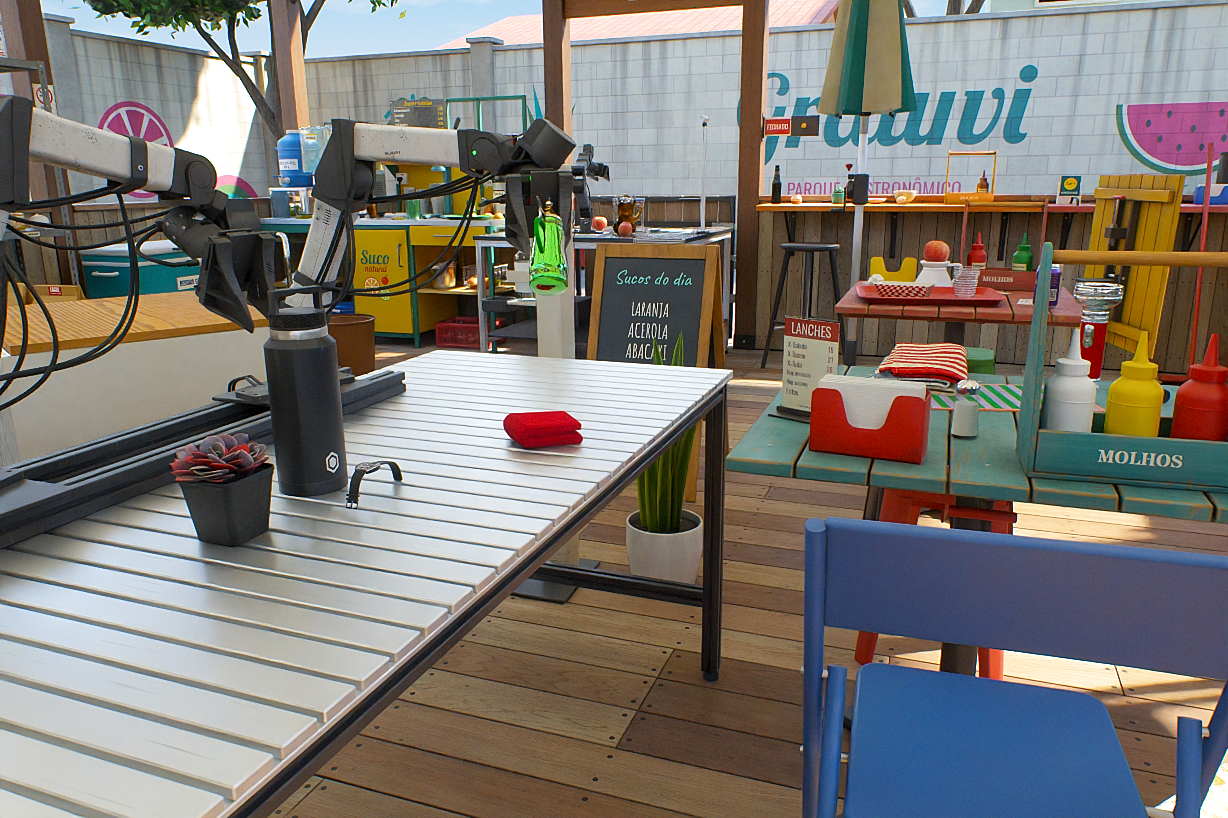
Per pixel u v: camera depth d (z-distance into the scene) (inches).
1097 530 114.32
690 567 96.59
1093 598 33.19
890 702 45.58
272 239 47.53
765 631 89.97
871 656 82.69
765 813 64.34
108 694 28.60
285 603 35.01
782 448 51.59
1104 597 33.02
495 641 88.55
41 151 40.97
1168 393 60.43
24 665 30.37
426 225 239.45
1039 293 46.11
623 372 75.04
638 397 66.18
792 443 52.53
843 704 39.33
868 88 152.02
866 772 40.27
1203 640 32.87
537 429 53.54
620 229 193.41
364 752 71.63
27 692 28.76
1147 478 44.55
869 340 223.54
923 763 40.85
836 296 202.96
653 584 81.03
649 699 78.48
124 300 104.85
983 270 119.84
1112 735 42.73
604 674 82.46
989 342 213.84
